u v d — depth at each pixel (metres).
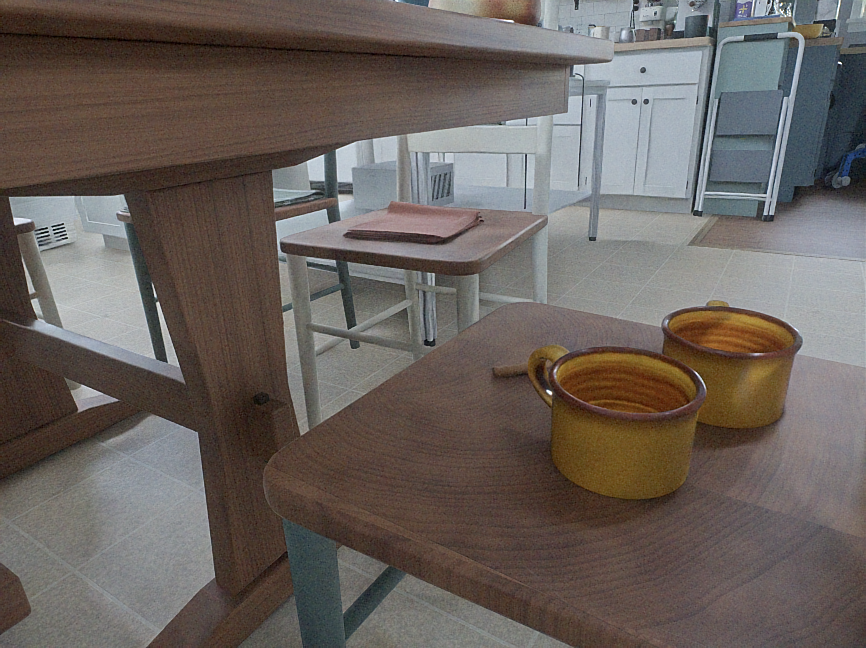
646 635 0.272
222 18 0.262
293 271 1.095
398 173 1.343
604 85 2.487
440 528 0.344
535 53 0.550
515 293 2.106
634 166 3.270
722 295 2.003
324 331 1.116
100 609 0.850
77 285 2.413
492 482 0.383
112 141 0.283
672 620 0.279
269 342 0.745
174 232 0.605
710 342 0.498
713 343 0.498
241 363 0.711
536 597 0.296
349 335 1.087
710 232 2.853
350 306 1.640
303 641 0.451
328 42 0.338
